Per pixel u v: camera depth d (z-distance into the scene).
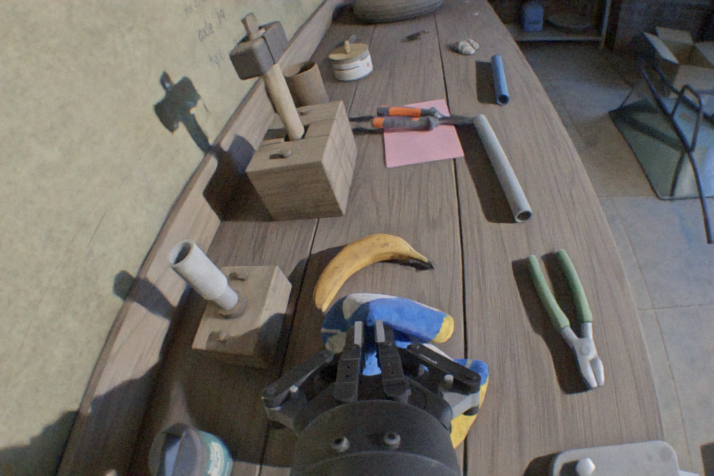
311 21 1.003
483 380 0.311
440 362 0.199
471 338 0.360
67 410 0.294
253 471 0.319
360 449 0.109
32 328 0.269
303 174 0.457
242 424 0.355
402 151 0.580
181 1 0.474
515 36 2.460
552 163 0.489
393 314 0.286
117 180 0.391
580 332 0.330
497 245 0.425
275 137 0.500
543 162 0.495
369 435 0.116
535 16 2.372
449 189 0.503
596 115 1.817
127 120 0.400
